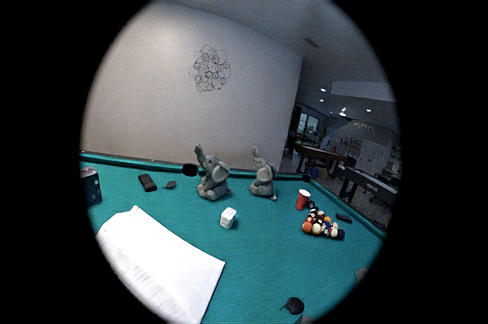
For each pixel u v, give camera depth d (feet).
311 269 1.613
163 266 1.076
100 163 2.482
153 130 5.828
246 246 1.854
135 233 1.203
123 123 5.224
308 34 5.075
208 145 6.939
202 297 1.053
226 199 2.811
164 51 5.052
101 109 4.656
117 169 2.545
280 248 1.922
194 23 5.098
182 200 2.409
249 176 3.933
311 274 1.538
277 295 1.254
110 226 1.118
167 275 1.027
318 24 4.187
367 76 6.015
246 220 2.373
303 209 3.065
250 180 3.884
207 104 6.381
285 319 1.014
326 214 3.020
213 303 1.074
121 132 5.284
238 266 1.535
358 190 13.597
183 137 6.411
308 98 18.085
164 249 1.249
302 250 1.932
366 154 16.695
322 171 14.229
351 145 19.090
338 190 12.242
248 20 5.379
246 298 1.186
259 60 6.578
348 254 1.890
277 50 6.714
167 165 3.133
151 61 4.979
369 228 2.596
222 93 6.470
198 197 2.628
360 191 13.427
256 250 1.821
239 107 6.940
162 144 6.142
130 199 1.965
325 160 22.531
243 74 6.534
